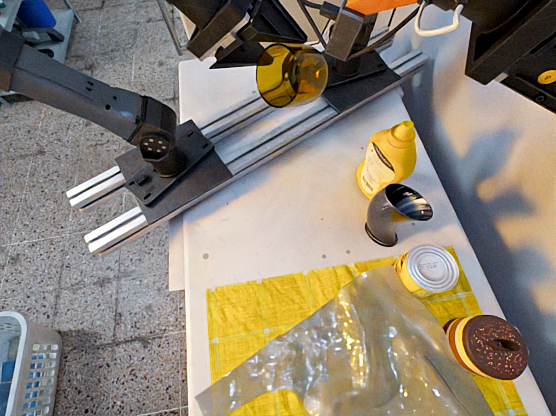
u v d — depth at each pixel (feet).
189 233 1.858
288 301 1.652
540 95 0.735
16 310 4.474
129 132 1.430
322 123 2.127
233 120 2.084
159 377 4.008
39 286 4.619
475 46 0.716
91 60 6.890
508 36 0.602
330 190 1.949
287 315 1.620
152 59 6.817
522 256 1.797
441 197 1.894
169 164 1.730
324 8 0.834
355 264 1.727
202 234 1.851
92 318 4.378
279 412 1.430
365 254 1.754
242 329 1.599
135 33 7.266
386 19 2.940
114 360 4.121
